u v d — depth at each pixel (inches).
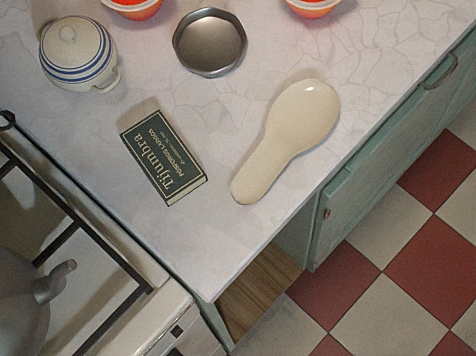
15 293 33.20
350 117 38.26
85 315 37.13
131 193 37.51
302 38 39.88
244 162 37.75
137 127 37.65
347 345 69.07
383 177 62.03
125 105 39.13
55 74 36.77
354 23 40.01
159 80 39.50
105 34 37.18
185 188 36.46
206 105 38.89
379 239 72.14
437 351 68.53
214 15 40.09
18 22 41.06
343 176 45.17
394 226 72.49
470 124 75.53
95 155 38.29
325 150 37.74
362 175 51.41
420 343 68.82
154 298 36.83
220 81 39.31
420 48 39.32
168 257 36.34
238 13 40.58
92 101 39.30
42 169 39.37
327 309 70.21
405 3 40.24
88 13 41.04
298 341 69.39
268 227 36.57
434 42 39.39
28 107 39.36
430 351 68.56
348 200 54.67
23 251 38.37
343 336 69.34
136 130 37.60
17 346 33.03
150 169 36.88
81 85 37.12
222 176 37.56
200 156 37.98
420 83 43.63
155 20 40.70
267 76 39.26
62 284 33.35
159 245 36.56
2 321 32.42
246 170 37.32
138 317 36.57
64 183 39.05
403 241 71.97
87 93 39.46
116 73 37.48
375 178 58.27
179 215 37.01
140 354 36.44
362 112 38.31
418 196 73.36
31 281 34.26
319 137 37.22
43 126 38.96
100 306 37.24
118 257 36.47
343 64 39.26
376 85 38.77
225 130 38.38
